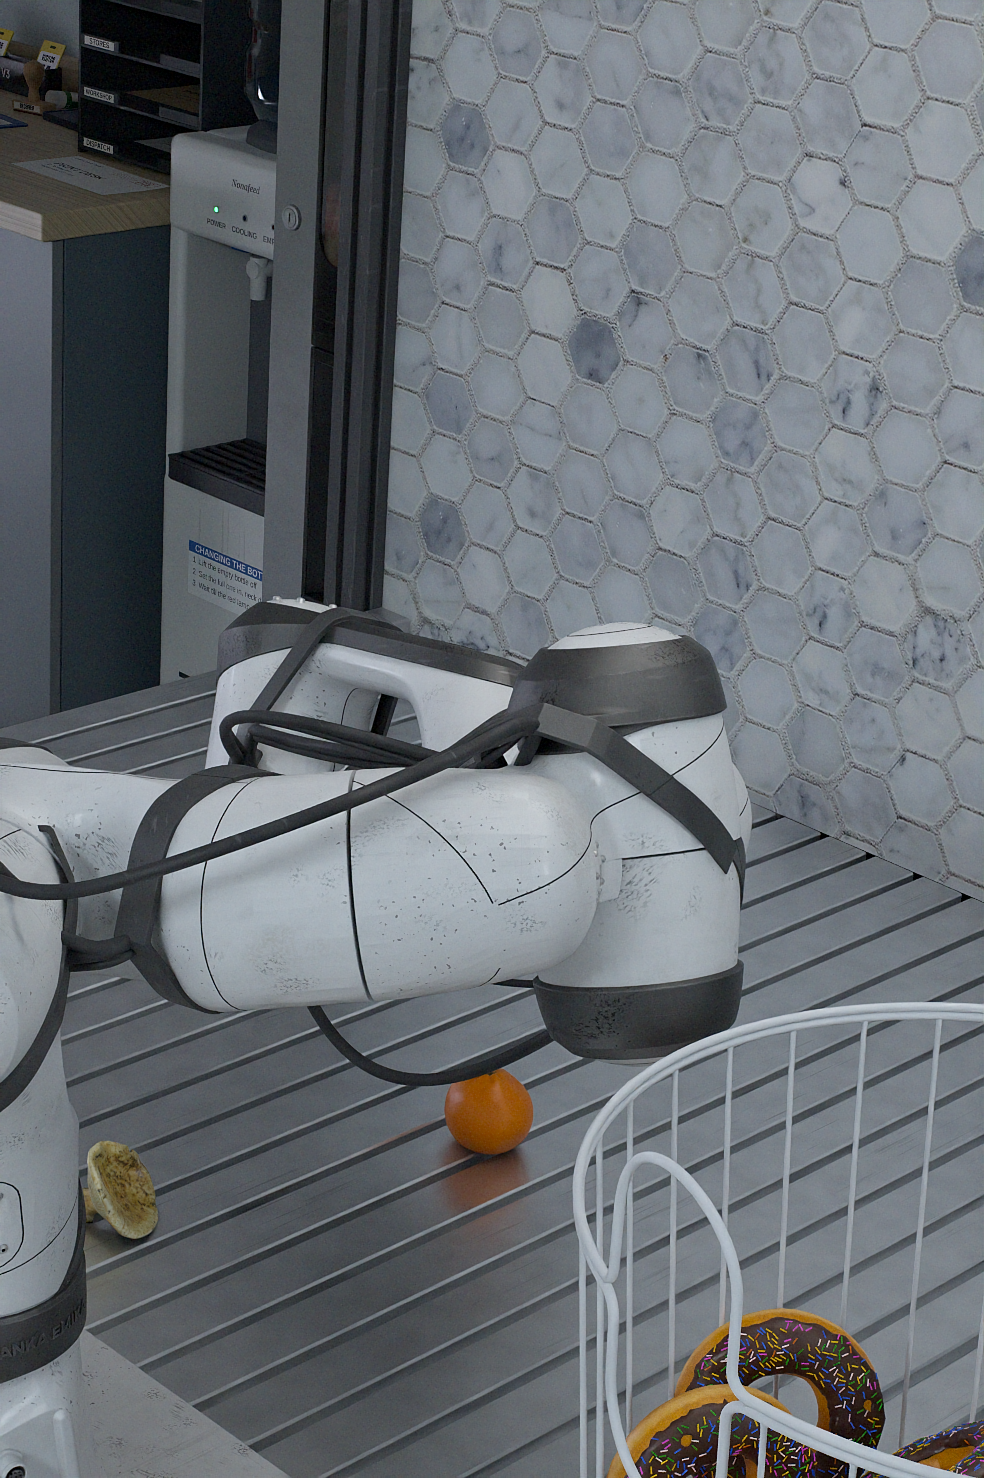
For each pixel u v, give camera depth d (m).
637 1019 1.447
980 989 2.202
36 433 3.967
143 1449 1.603
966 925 2.302
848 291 2.300
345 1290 1.781
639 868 1.437
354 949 1.371
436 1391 1.692
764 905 2.312
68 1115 1.449
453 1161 1.927
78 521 4.022
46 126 4.323
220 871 1.371
